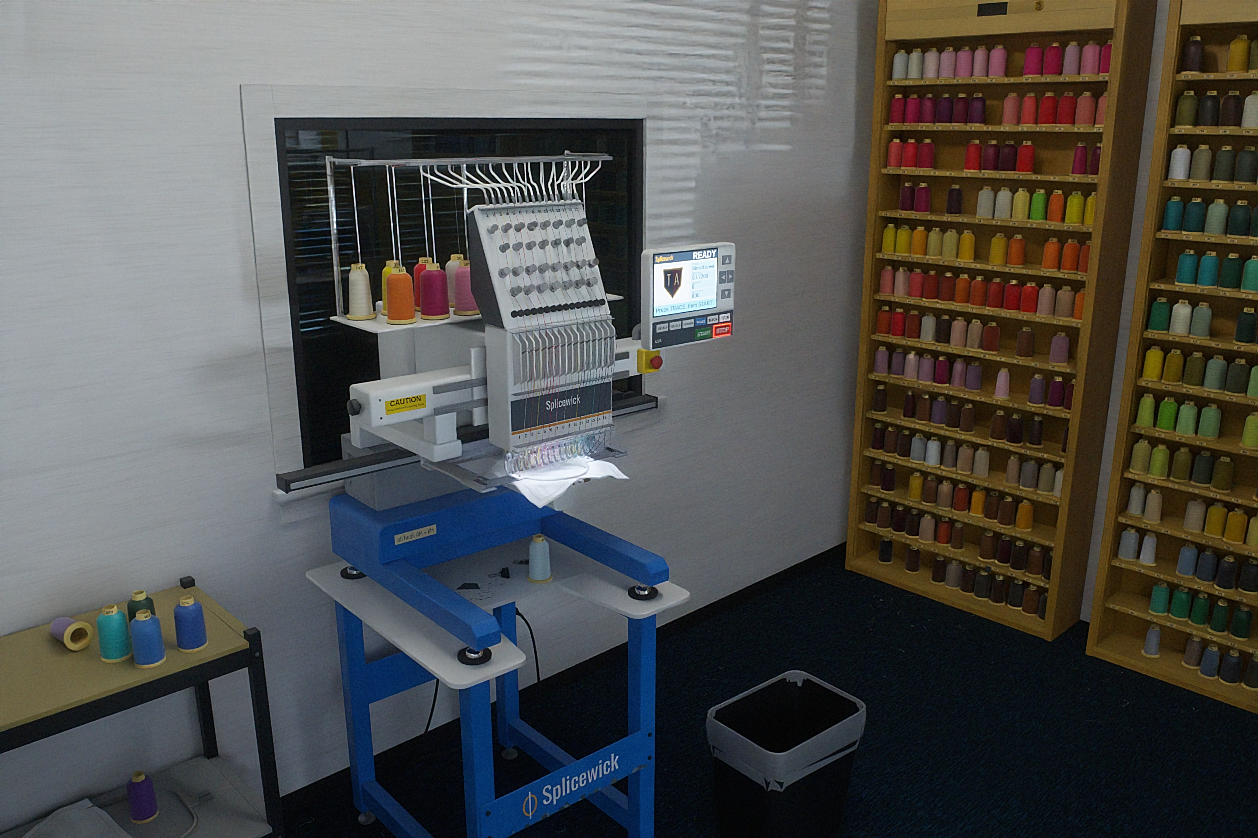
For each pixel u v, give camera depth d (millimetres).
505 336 2027
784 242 3825
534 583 2503
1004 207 3643
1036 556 3814
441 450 2141
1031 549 3839
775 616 3983
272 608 2662
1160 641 3654
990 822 2782
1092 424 3628
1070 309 3550
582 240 2153
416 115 2656
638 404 2653
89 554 2311
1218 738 3153
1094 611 3625
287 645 2714
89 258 2188
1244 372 3173
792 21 3611
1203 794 2883
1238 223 3099
